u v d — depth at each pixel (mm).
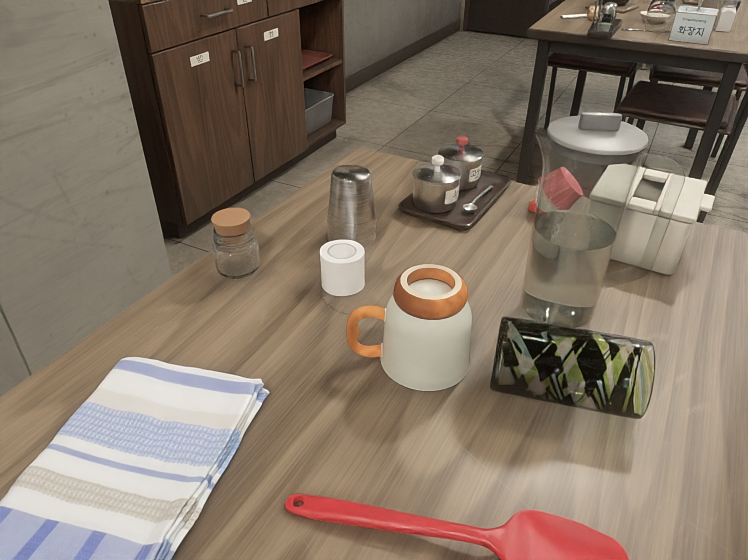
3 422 577
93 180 904
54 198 853
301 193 982
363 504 491
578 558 463
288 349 667
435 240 863
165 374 602
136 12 1741
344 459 544
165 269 1098
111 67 878
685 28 1829
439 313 570
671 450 555
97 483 505
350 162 1086
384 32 3917
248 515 497
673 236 760
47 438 561
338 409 594
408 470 535
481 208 936
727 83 1847
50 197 847
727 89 1856
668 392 617
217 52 2044
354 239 833
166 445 534
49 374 631
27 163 802
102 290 979
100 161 906
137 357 620
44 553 448
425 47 4556
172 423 557
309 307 730
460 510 502
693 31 1823
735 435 571
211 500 508
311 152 2899
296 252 833
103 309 992
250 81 2241
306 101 3016
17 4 734
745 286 774
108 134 905
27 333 874
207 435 540
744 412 595
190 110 2006
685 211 751
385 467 537
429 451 552
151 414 566
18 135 780
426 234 877
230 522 491
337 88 2927
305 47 2892
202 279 777
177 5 1834
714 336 691
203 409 572
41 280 871
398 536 482
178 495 491
